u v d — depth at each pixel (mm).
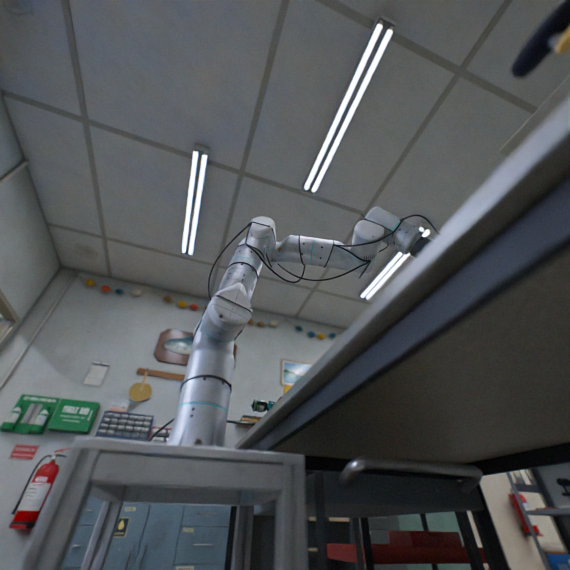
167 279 3578
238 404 3159
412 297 385
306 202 2735
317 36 1818
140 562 1908
